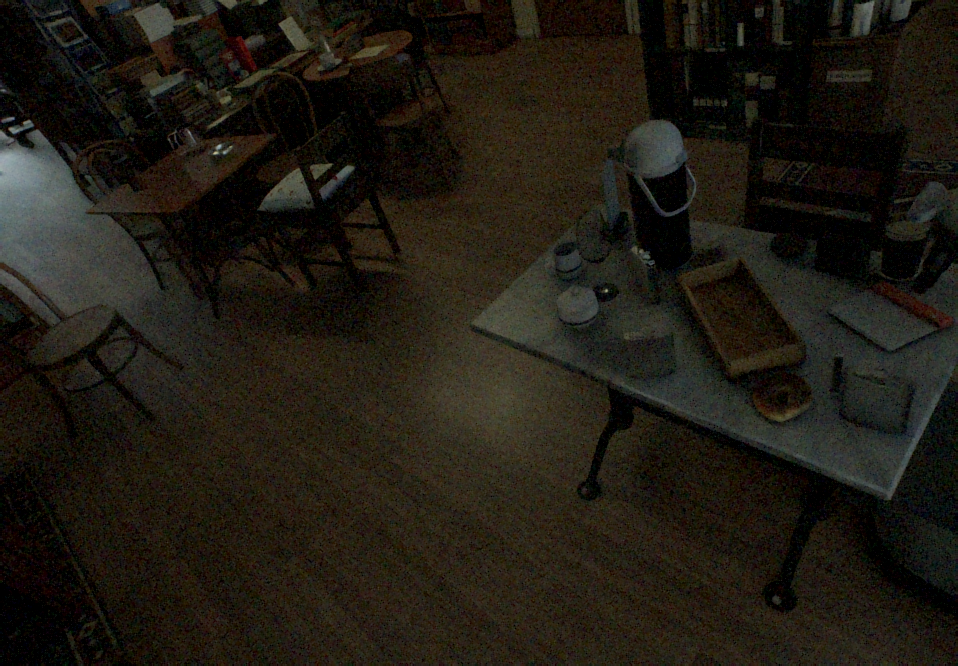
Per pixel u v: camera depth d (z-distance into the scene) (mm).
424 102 3804
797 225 1900
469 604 1772
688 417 1193
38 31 4011
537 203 3389
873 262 1343
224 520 2284
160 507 2433
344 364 2787
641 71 4350
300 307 3273
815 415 1102
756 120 1739
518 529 1906
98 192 5891
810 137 1656
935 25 3572
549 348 1426
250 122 3837
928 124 2893
